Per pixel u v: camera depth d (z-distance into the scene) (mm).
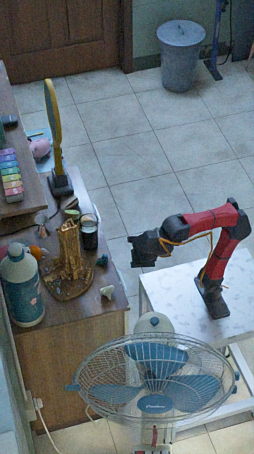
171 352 1823
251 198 3993
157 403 1885
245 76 4765
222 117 4478
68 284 2573
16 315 2444
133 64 4775
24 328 2481
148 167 4178
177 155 4244
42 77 4745
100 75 4797
